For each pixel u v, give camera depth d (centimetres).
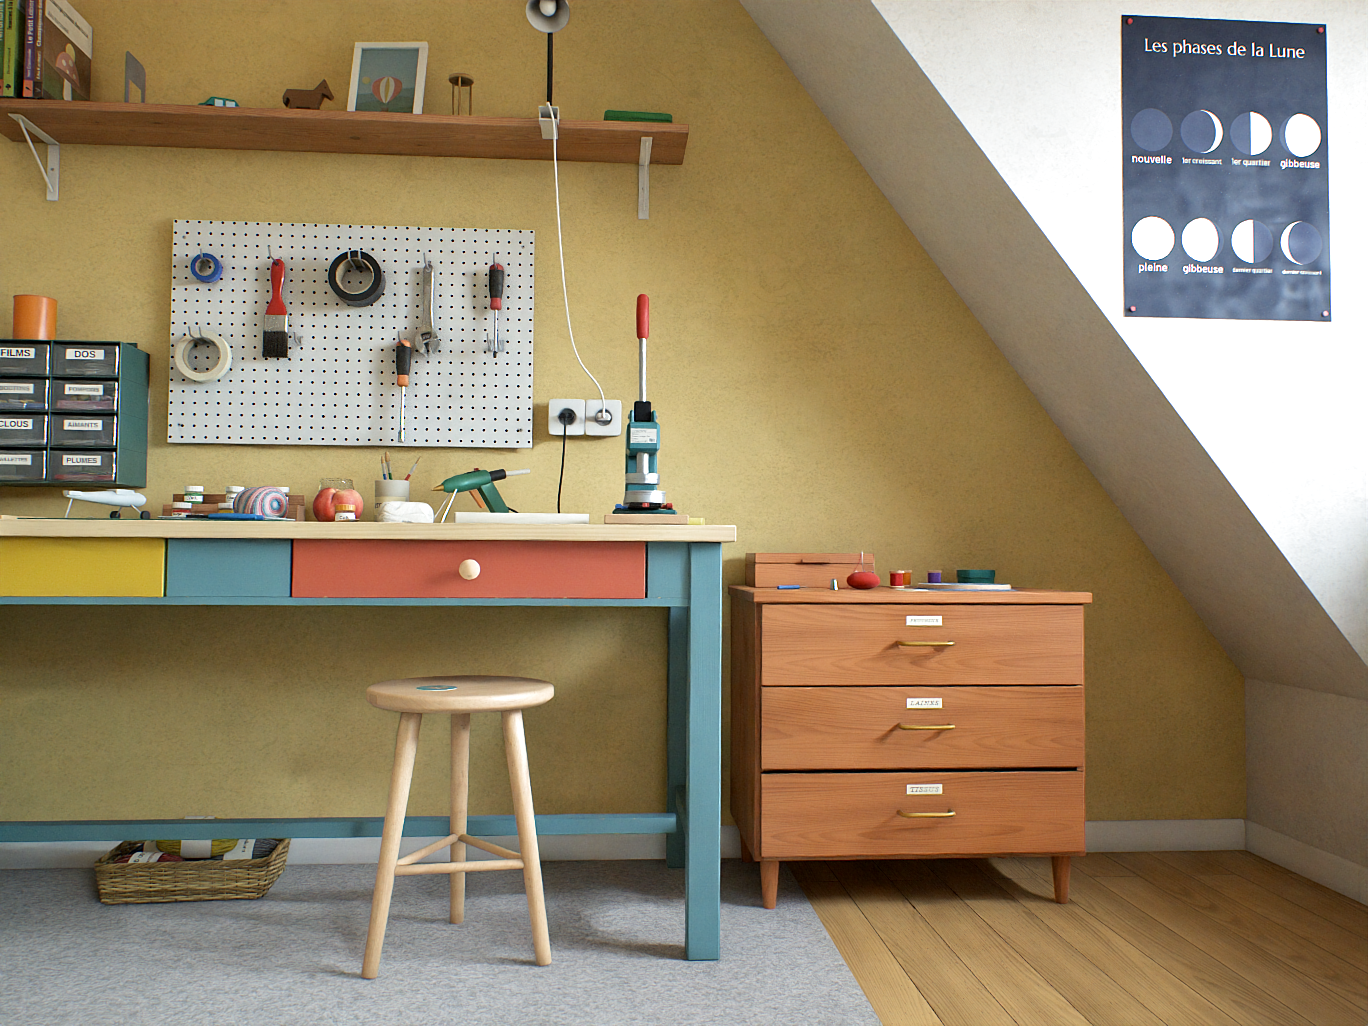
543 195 252.0
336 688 243.8
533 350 250.4
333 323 244.7
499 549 185.3
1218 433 210.3
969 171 218.1
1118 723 257.7
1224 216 212.0
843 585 235.2
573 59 253.9
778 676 209.8
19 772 237.7
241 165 246.9
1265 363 211.6
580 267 252.0
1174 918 208.3
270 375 243.1
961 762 212.0
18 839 203.1
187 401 241.5
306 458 245.3
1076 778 213.7
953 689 212.4
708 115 255.9
